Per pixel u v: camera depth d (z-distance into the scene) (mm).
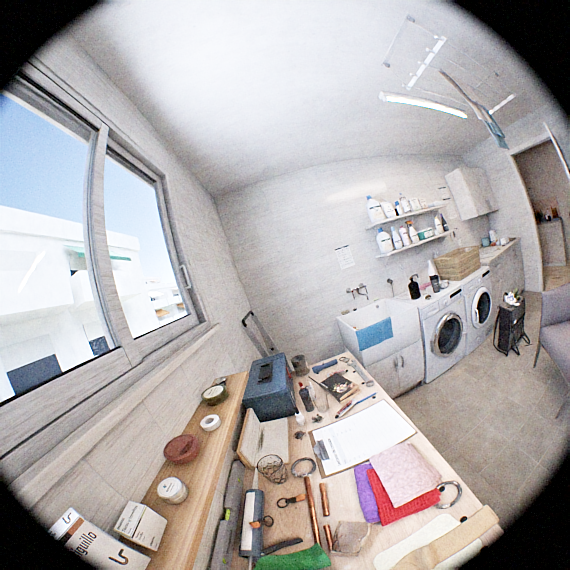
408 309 1296
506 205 1293
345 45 372
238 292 1604
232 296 1375
